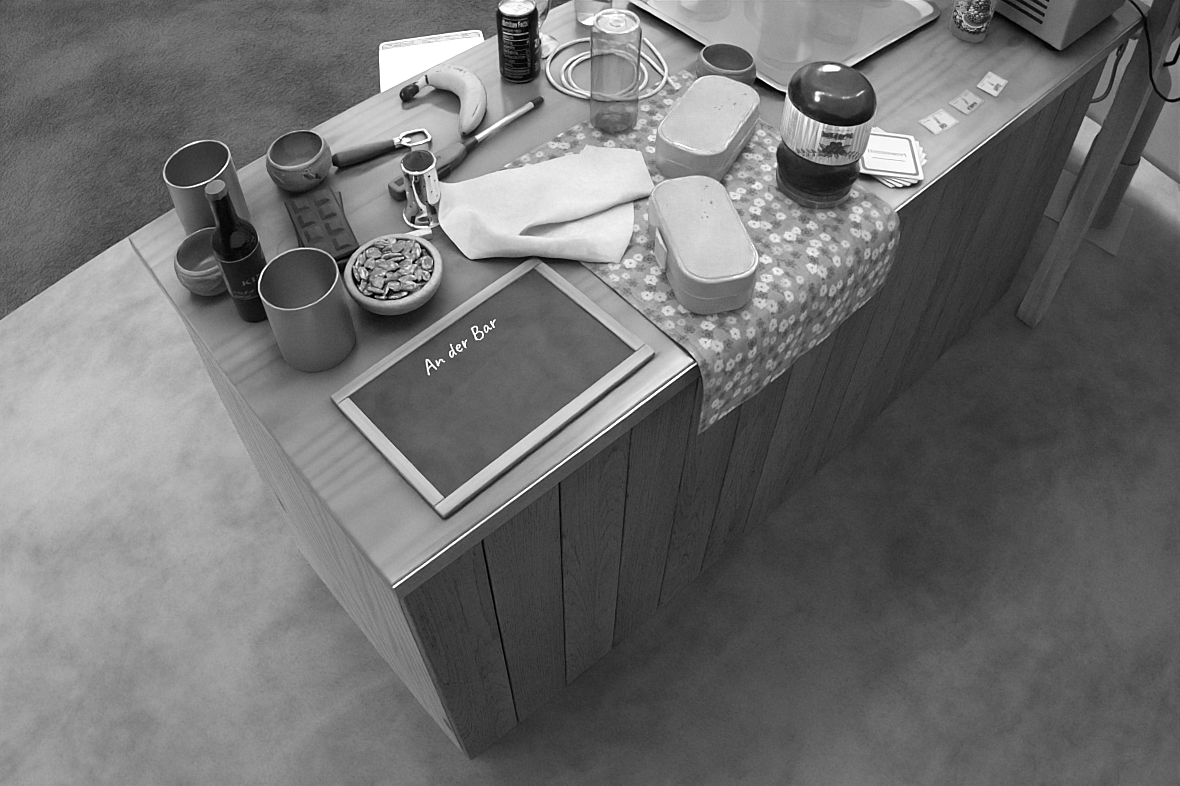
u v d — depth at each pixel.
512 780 1.728
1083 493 2.046
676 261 1.090
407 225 1.215
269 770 1.731
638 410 1.061
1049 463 2.095
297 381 1.079
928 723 1.762
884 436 2.147
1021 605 1.896
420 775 1.733
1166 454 2.098
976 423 2.163
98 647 1.867
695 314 1.123
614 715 1.800
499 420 1.039
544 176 1.251
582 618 1.594
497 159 1.283
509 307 1.127
